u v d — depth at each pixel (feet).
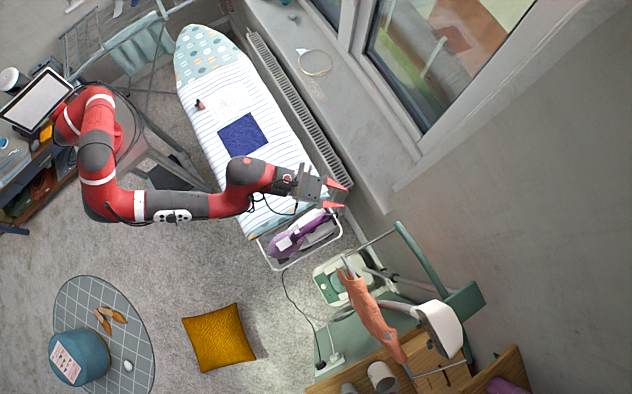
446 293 1.909
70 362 4.802
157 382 6.057
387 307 2.614
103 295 6.396
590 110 0.742
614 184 0.752
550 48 0.873
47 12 3.850
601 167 0.790
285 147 3.950
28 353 5.981
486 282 2.218
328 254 6.631
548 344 1.532
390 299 5.640
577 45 0.669
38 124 2.508
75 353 4.890
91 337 5.763
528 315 1.736
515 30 1.409
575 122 0.843
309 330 6.346
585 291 1.070
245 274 6.553
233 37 7.606
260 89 4.095
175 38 6.871
